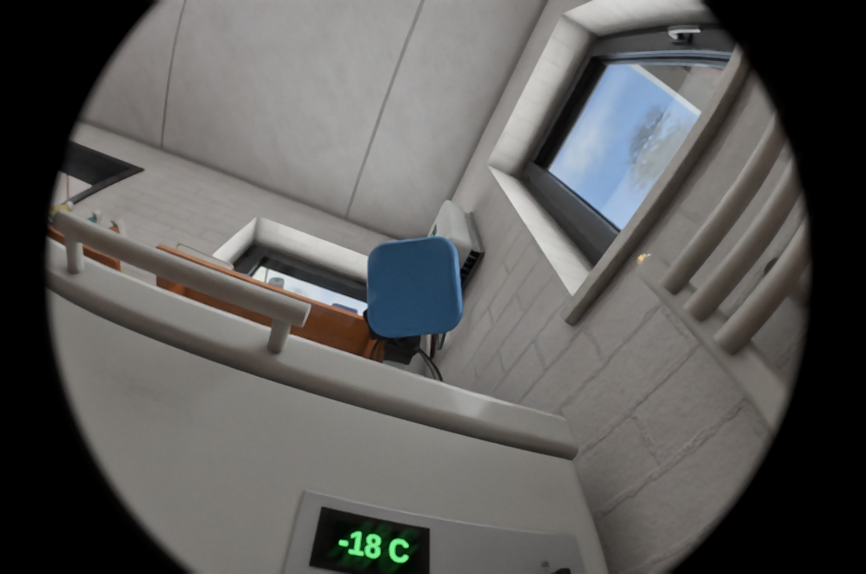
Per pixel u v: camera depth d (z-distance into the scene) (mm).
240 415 254
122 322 273
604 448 408
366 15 1511
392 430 303
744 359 217
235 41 1549
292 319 289
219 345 294
